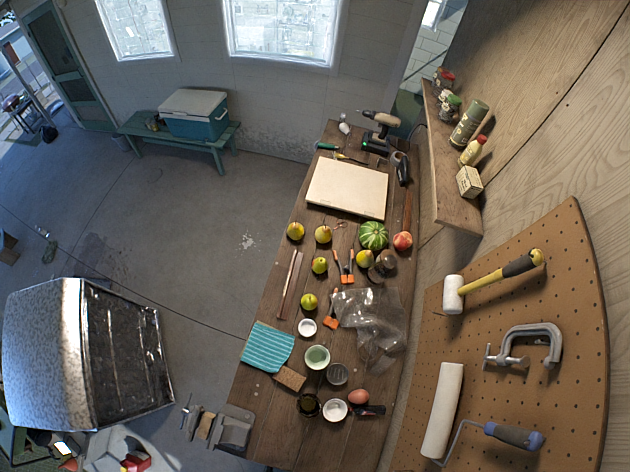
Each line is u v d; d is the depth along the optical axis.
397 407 0.743
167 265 1.835
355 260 1.041
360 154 1.349
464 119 0.659
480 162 0.682
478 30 0.703
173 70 1.687
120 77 1.785
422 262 1.001
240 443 0.615
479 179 0.615
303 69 1.524
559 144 0.334
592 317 0.196
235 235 2.014
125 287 1.702
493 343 0.407
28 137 2.624
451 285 0.566
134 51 2.948
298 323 0.901
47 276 1.611
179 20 1.248
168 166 2.328
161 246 1.906
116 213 2.017
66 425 0.487
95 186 2.154
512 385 0.306
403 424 0.612
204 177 2.281
